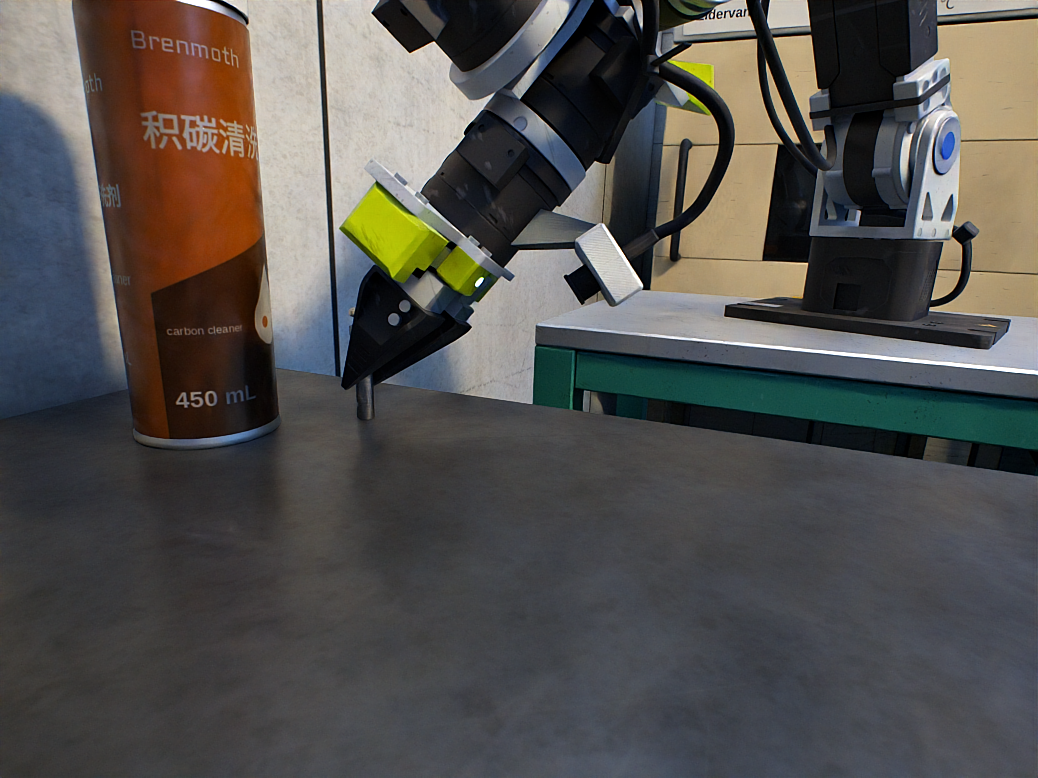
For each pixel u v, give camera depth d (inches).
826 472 10.52
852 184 17.49
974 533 8.50
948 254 43.43
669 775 4.55
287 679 5.37
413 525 8.19
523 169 10.52
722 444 11.75
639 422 12.93
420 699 5.20
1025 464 66.58
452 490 9.31
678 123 47.90
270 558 7.28
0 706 4.98
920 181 16.33
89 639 5.79
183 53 9.10
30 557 7.13
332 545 7.62
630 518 8.60
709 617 6.44
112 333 14.50
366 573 7.04
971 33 40.08
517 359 39.94
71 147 13.13
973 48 40.22
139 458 10.13
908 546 8.07
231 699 5.13
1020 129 40.32
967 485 10.17
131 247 9.67
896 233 17.03
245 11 9.98
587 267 11.36
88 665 5.46
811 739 4.92
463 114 28.99
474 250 10.47
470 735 4.85
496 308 35.64
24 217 12.47
